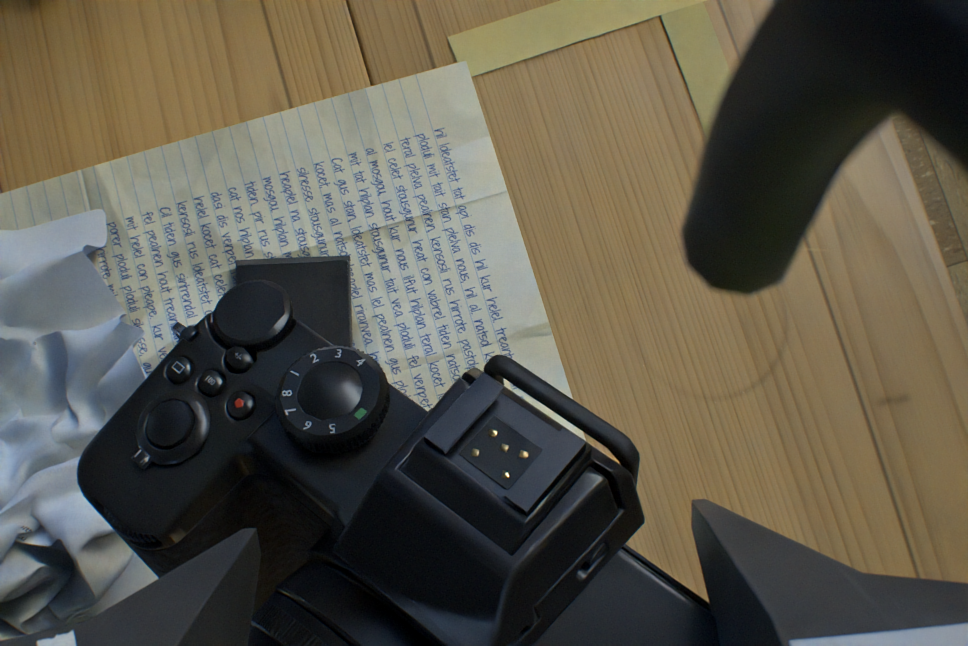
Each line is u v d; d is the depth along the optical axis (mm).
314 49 390
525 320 374
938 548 365
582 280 378
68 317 365
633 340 375
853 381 374
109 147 383
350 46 391
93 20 391
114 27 390
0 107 385
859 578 145
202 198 379
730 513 179
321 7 393
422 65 390
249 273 369
